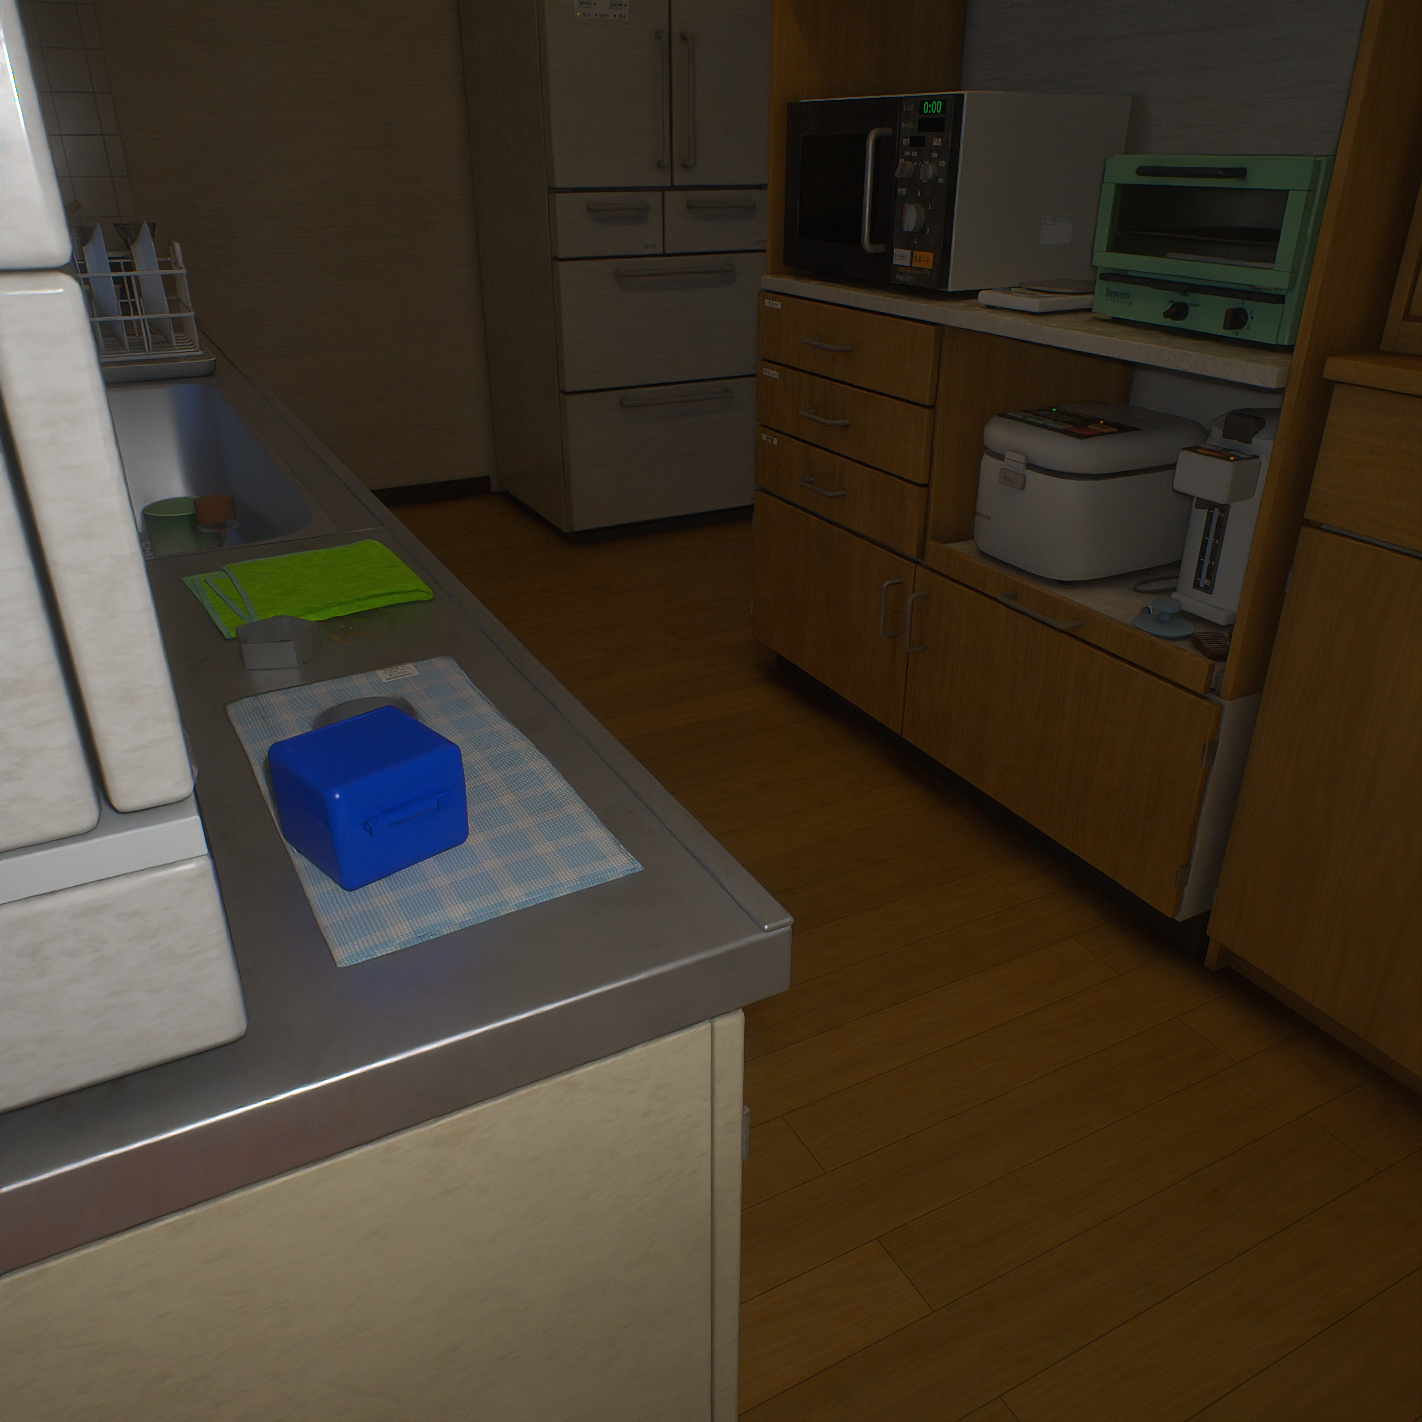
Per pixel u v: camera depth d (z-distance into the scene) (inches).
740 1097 20.52
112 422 12.64
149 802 14.33
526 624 121.74
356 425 155.26
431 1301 18.75
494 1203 18.55
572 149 125.38
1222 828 67.72
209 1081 16.06
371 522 39.81
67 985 14.64
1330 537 57.05
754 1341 48.82
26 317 11.75
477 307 156.66
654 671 110.88
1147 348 61.85
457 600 32.63
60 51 125.14
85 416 12.34
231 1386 17.45
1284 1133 59.09
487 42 134.59
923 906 76.69
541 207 130.51
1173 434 73.70
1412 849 56.65
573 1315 20.57
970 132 74.46
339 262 146.44
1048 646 73.49
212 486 64.96
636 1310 21.37
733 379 145.65
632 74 125.25
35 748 13.34
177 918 14.99
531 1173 18.67
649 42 124.78
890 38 91.61
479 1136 17.83
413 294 152.13
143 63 129.09
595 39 122.09
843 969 70.83
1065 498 72.73
